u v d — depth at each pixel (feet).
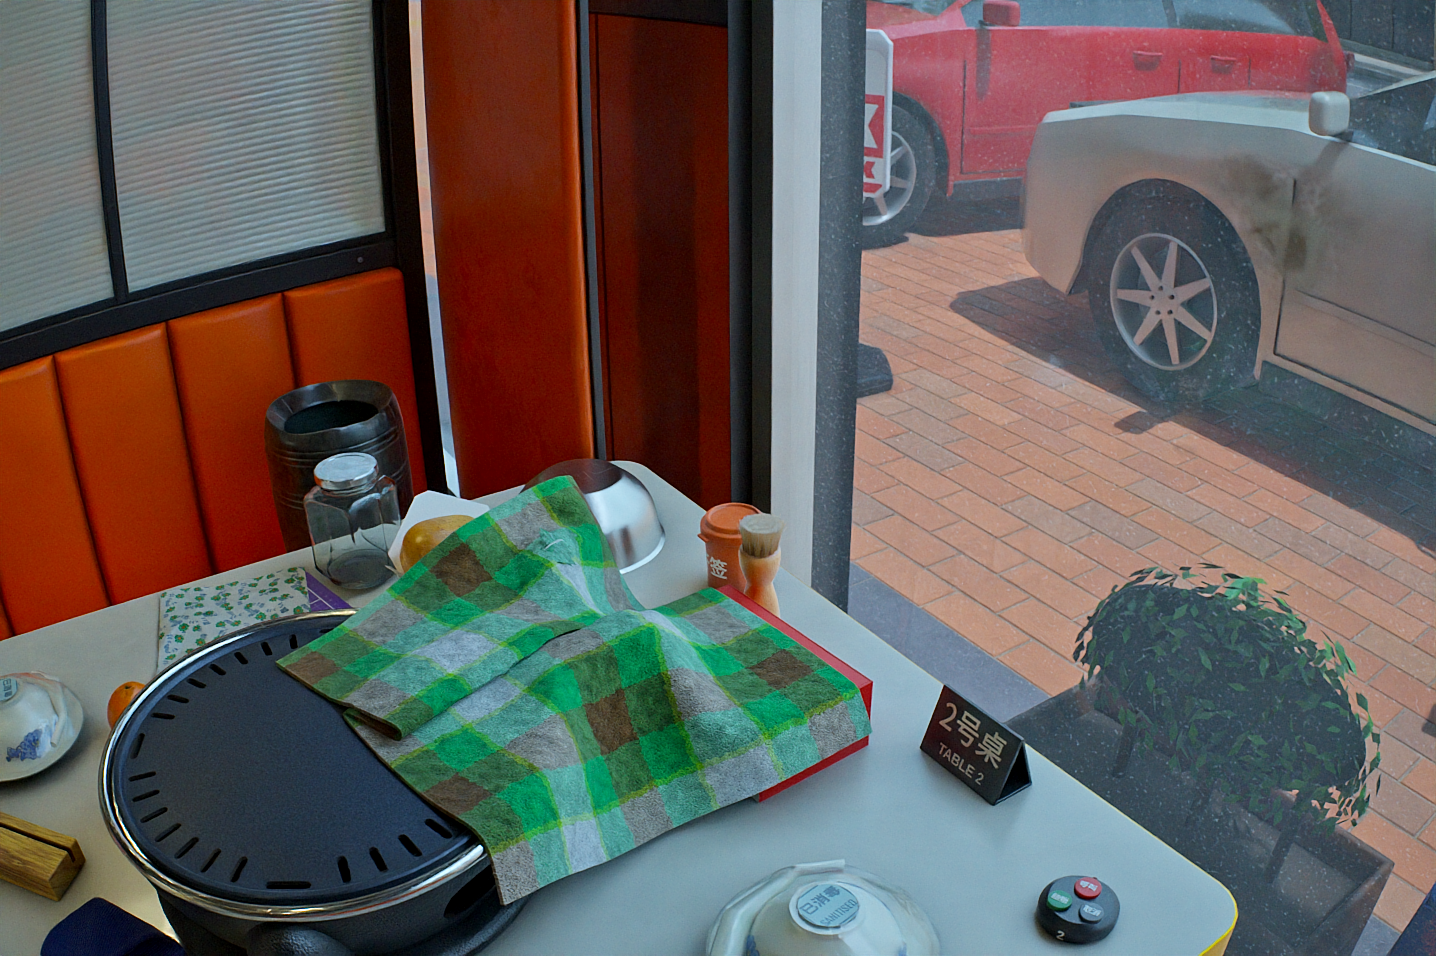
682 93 4.752
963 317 13.762
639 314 5.555
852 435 5.513
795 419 5.091
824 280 5.077
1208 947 2.444
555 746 2.606
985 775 2.964
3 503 4.698
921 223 17.608
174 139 4.782
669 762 2.882
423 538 3.399
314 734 2.620
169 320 5.050
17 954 2.265
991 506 9.625
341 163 5.321
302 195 5.274
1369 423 9.360
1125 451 10.550
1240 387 12.000
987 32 15.625
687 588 3.884
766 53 4.367
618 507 3.965
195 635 3.558
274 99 4.997
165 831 2.299
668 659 2.934
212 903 2.108
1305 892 4.642
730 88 4.455
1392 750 6.626
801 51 4.398
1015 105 16.208
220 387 5.199
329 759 2.543
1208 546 9.004
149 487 5.145
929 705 3.322
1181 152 10.433
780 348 4.900
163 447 5.129
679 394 5.425
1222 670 4.540
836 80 4.711
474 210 5.028
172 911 2.438
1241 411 11.401
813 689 3.017
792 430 5.105
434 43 5.012
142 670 3.400
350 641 2.958
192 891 2.127
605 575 3.511
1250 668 4.458
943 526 9.346
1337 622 7.973
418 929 2.315
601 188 5.578
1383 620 7.958
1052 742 5.726
